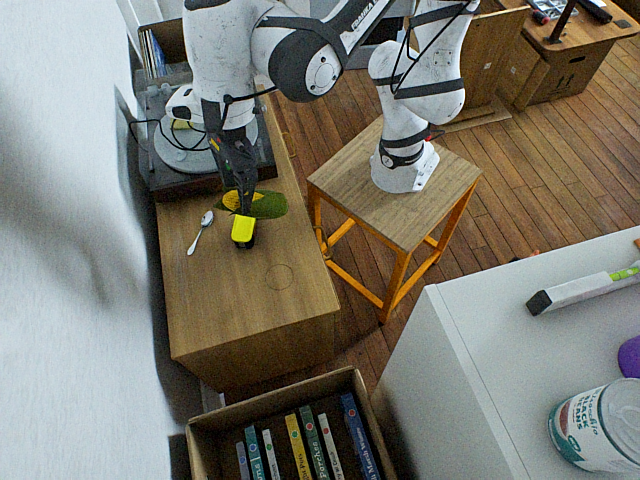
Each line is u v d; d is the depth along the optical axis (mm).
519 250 1769
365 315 1636
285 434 1136
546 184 1949
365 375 1515
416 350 666
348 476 1080
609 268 561
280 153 1272
